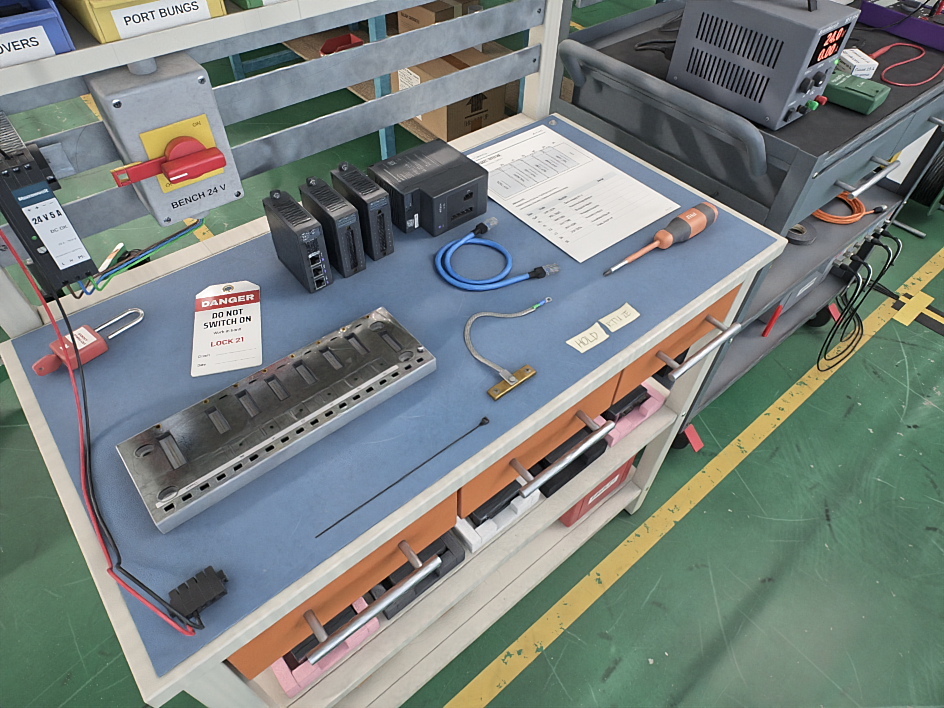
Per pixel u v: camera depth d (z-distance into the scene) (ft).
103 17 1.542
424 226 2.730
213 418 1.987
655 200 2.931
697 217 2.684
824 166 3.107
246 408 2.017
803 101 3.225
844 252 4.790
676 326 2.445
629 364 2.500
